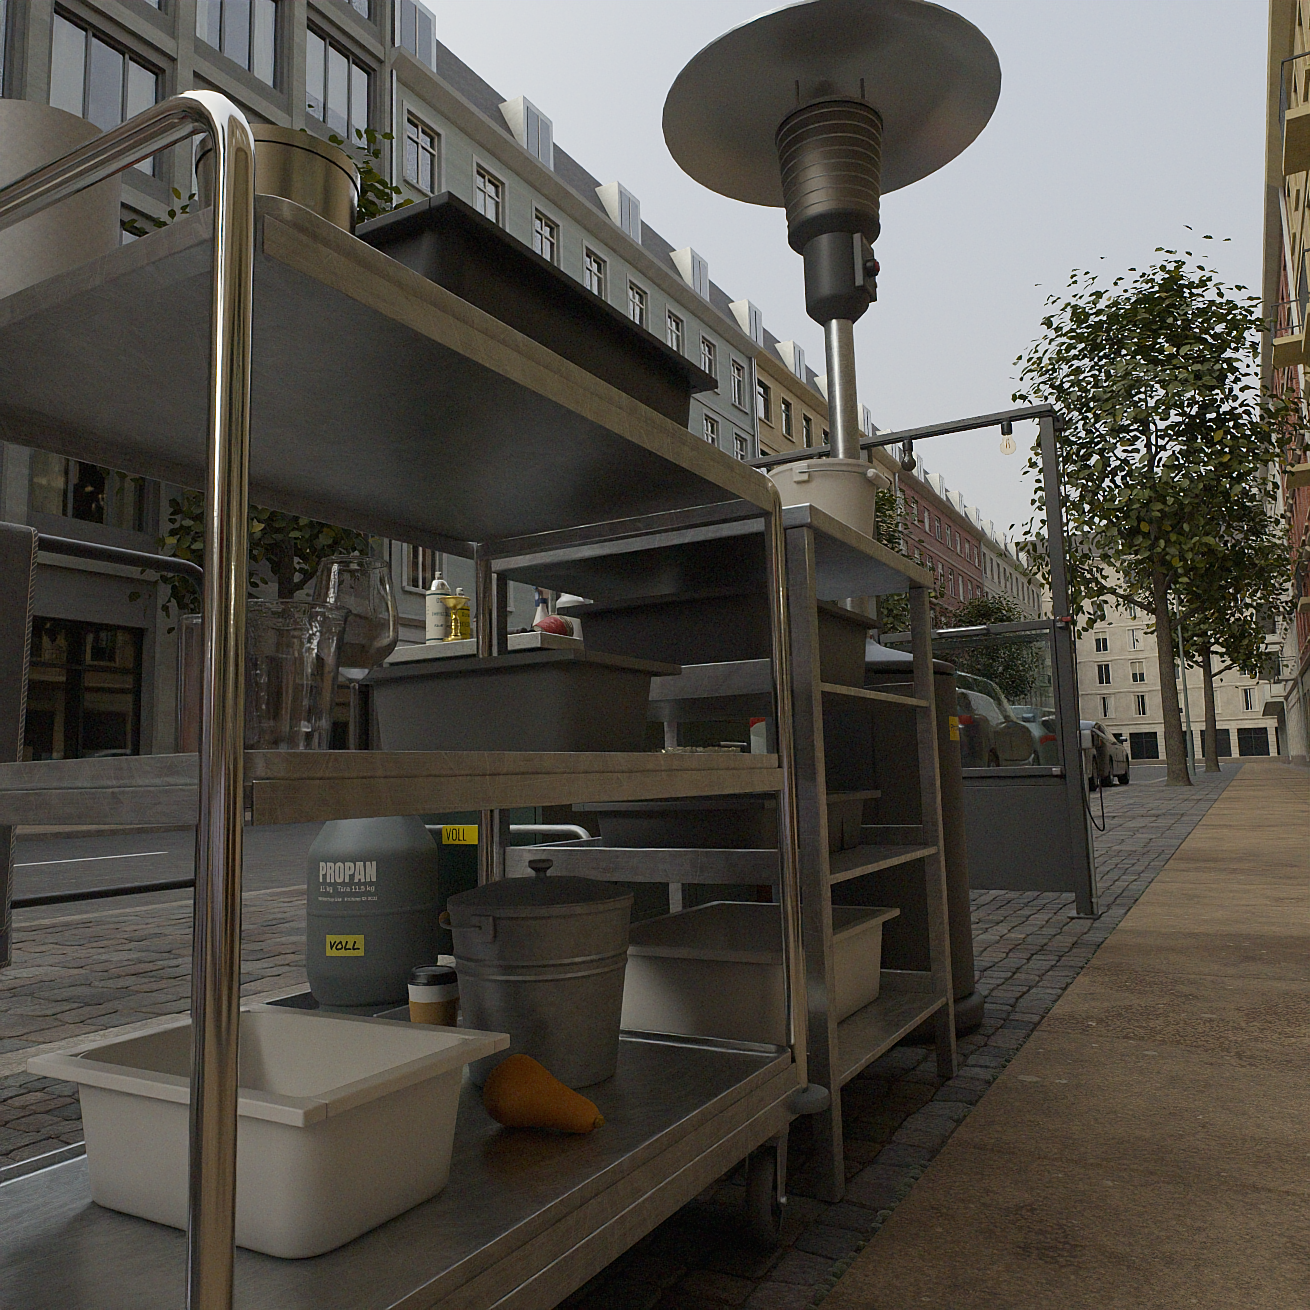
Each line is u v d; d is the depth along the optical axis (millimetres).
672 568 1680
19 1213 849
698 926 1933
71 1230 813
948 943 1859
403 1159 821
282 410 982
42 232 885
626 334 1183
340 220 797
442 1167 861
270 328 805
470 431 1057
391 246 958
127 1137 834
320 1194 752
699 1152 1022
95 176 711
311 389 932
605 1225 871
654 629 1591
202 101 641
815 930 1352
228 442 605
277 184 763
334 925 2324
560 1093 1004
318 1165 751
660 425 1077
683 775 1060
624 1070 1211
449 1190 871
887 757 2115
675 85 2379
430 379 917
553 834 2576
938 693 2180
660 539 1517
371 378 911
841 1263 1151
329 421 1016
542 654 1066
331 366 882
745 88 2509
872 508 1907
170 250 648
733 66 2416
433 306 780
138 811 613
